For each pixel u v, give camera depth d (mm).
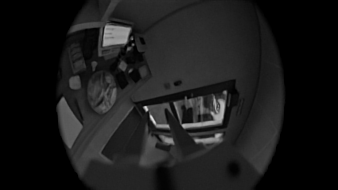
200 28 549
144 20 489
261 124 412
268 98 304
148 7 346
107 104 286
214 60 663
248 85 598
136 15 369
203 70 762
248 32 328
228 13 347
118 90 437
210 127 1188
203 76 796
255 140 487
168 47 750
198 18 500
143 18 453
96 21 53
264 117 365
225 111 923
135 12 331
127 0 195
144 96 1266
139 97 1328
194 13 484
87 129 184
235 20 349
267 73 287
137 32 601
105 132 749
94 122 235
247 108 740
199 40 616
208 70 741
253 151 466
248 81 578
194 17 507
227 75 679
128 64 548
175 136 59
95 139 556
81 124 154
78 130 127
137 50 583
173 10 499
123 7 225
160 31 673
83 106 185
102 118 291
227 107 879
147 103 1343
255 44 336
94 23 51
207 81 808
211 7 390
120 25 268
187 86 928
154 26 654
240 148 914
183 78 890
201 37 594
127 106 1294
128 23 310
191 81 877
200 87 879
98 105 234
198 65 754
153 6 358
